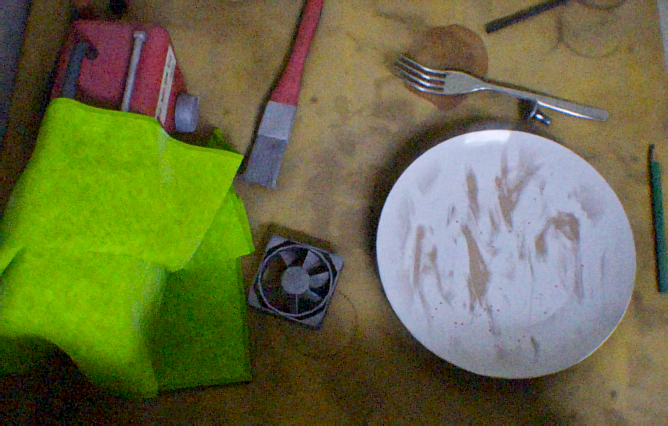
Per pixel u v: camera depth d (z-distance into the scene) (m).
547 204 0.697
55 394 0.649
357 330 0.667
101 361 0.547
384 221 0.675
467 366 0.636
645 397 0.648
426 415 0.645
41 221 0.522
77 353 0.548
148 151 0.586
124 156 0.572
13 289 0.538
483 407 0.646
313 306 0.665
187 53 0.750
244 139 0.721
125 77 0.600
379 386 0.652
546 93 0.737
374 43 0.753
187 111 0.661
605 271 0.668
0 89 0.739
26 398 0.647
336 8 0.766
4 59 0.743
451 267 0.680
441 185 0.694
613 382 0.653
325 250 0.689
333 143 0.720
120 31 0.613
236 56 0.749
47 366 0.656
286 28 0.758
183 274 0.679
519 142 0.700
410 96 0.735
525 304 0.670
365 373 0.655
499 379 0.654
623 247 0.669
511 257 0.683
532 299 0.671
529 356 0.643
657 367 0.656
